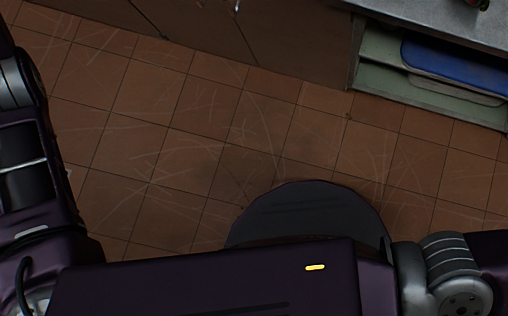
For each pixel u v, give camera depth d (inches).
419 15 35.52
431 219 68.93
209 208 64.17
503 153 72.29
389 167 69.07
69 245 20.68
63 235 20.77
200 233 63.51
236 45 56.19
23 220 20.90
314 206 56.57
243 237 54.73
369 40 52.61
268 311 11.40
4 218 20.75
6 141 22.47
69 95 63.41
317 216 56.45
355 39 46.45
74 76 63.88
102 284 11.50
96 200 62.03
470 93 61.36
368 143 69.09
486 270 22.03
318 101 68.81
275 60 58.37
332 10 38.88
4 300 19.37
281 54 55.15
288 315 11.36
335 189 57.28
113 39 65.42
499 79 53.03
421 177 69.63
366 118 69.60
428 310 21.56
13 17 63.73
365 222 57.27
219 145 65.62
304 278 12.03
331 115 68.82
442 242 23.53
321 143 67.97
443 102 66.97
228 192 64.88
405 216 68.37
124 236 61.93
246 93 67.29
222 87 66.87
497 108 68.18
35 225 20.86
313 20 42.12
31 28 63.90
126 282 11.58
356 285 12.07
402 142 69.95
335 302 11.68
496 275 22.02
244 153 66.01
